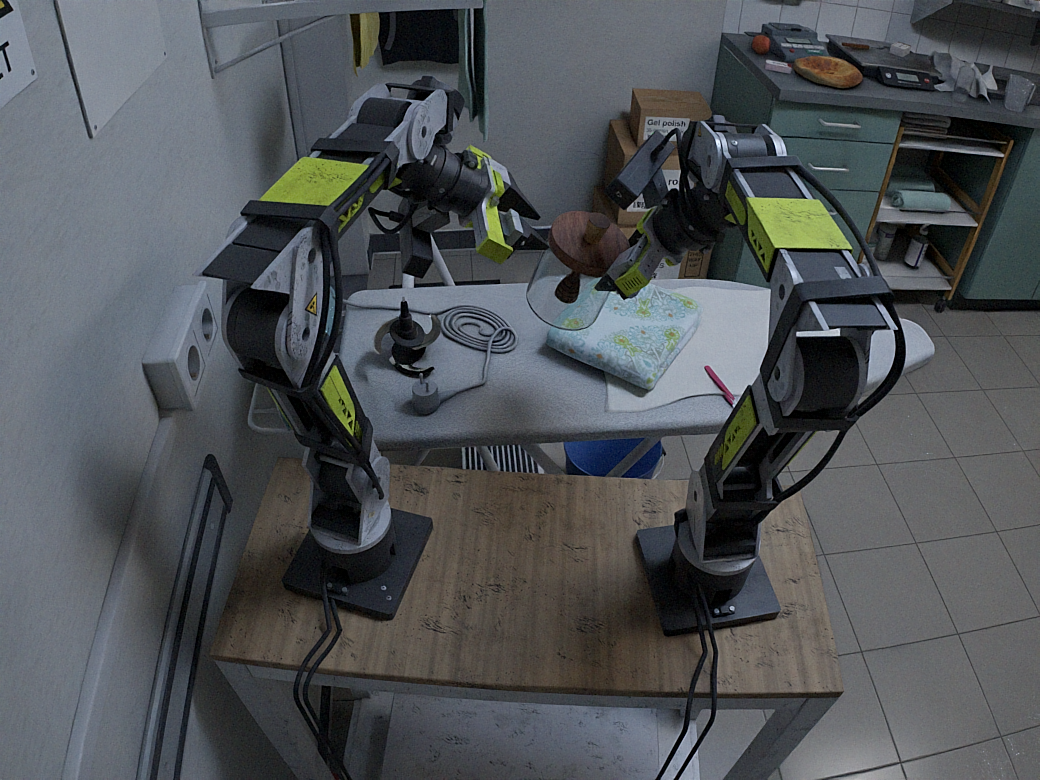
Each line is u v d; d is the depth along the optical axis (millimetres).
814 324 498
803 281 522
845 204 2316
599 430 1032
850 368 533
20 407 515
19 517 503
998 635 1710
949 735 1522
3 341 492
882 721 1562
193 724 814
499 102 2539
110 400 679
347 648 793
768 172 640
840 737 1540
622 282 777
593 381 1096
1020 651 1671
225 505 987
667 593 835
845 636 1733
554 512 937
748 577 851
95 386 648
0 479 481
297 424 712
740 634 812
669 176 2418
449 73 2446
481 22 1049
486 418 1037
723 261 2605
